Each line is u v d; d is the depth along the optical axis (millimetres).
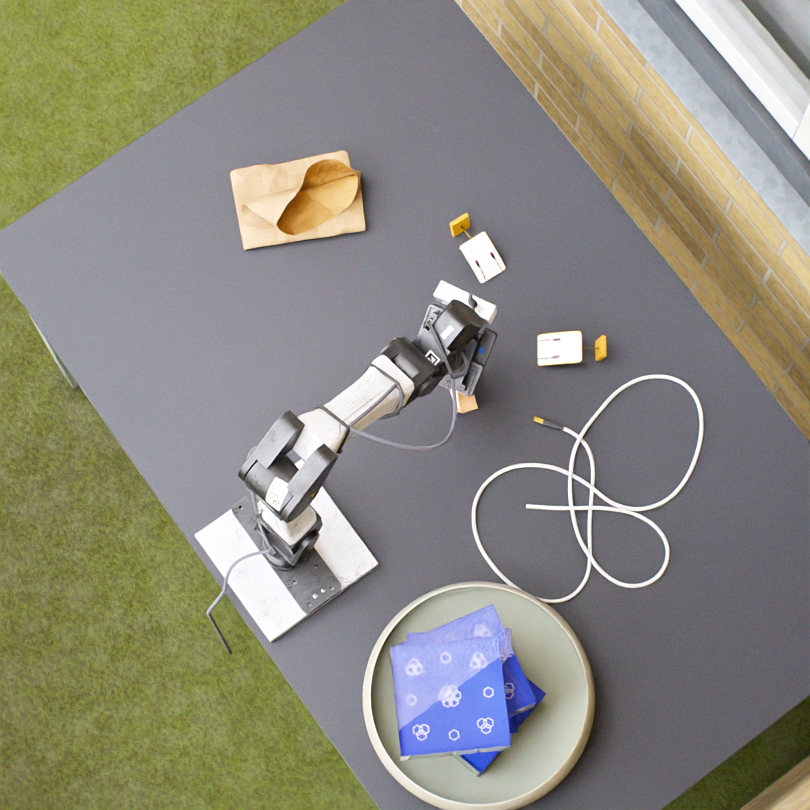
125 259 3085
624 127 3395
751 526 2975
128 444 3005
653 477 2995
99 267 3081
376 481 2992
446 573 2954
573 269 3083
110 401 3023
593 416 3014
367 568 2938
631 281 3079
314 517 2782
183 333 3053
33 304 3065
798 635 2931
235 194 3112
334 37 3188
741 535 2971
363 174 3124
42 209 3107
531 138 3142
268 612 2920
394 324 3058
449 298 2800
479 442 3009
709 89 3007
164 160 3130
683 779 2873
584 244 3095
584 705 2856
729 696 2906
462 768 2859
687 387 3027
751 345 3505
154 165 3128
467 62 3177
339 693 2906
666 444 3009
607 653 2923
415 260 3086
